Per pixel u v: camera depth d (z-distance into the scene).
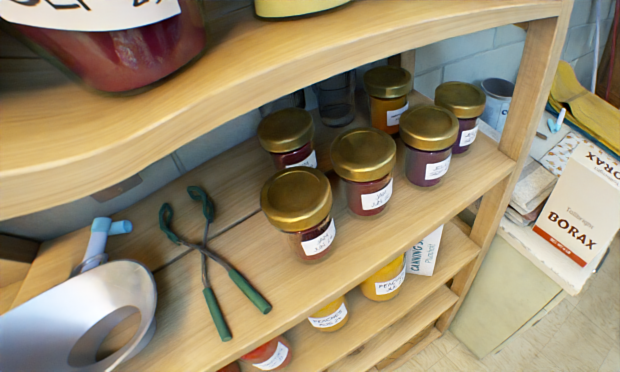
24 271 0.315
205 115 0.130
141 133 0.109
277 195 0.299
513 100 0.429
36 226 0.327
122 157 0.107
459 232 0.696
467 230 0.724
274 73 0.145
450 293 0.878
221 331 0.267
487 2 0.237
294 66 0.151
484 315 0.936
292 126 0.375
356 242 0.374
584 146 0.516
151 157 0.118
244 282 0.312
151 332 0.259
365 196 0.358
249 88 0.140
